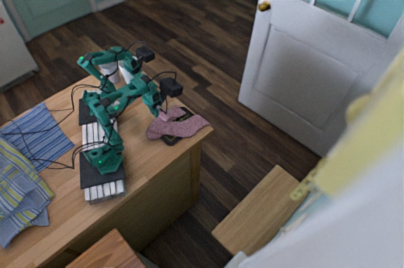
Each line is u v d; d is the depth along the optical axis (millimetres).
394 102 154
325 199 374
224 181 1788
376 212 97
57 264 777
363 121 190
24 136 913
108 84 849
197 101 2264
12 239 684
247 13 3275
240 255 529
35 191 759
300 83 1656
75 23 3070
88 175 777
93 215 746
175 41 2829
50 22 2912
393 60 1125
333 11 1308
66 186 800
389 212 85
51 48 2736
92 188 757
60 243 689
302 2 1299
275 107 1965
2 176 775
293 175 1830
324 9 1251
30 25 2751
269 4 1447
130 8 3304
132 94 665
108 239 677
